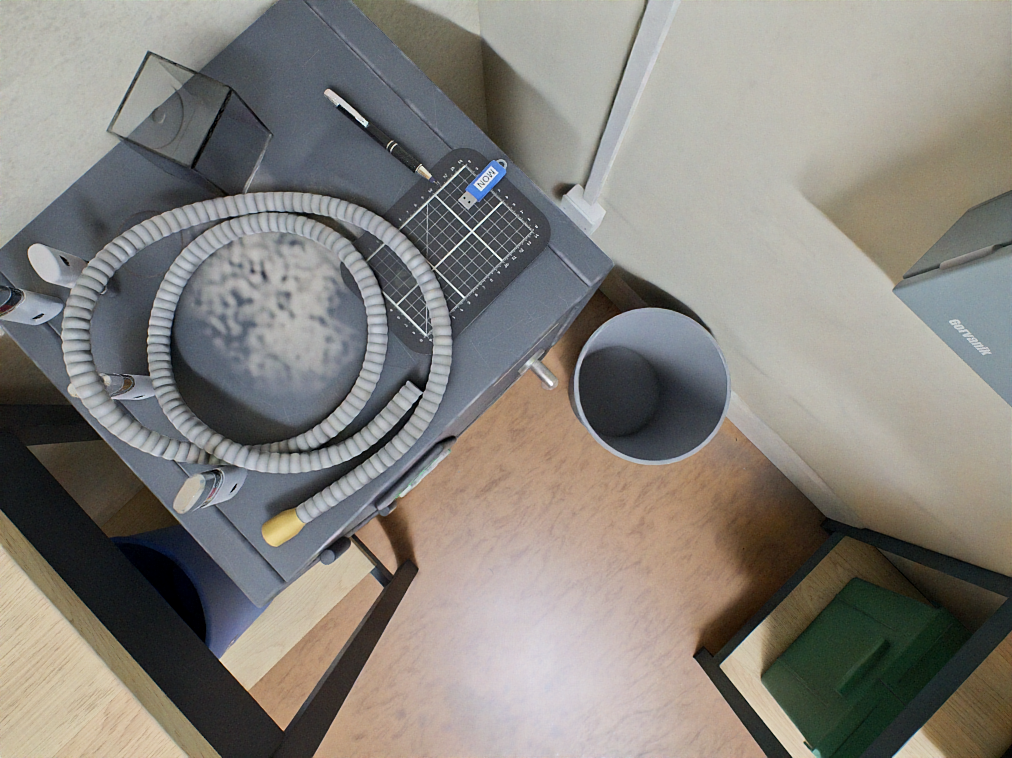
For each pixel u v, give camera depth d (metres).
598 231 1.154
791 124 0.537
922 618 1.027
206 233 0.494
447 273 0.506
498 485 1.384
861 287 0.638
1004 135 0.394
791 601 1.267
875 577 1.271
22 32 0.425
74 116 0.505
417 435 0.484
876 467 0.970
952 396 0.659
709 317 1.043
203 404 0.500
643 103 0.697
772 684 1.202
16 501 0.593
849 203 0.556
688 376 1.201
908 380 0.704
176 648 0.611
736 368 1.132
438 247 0.508
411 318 0.503
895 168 0.484
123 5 0.464
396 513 1.378
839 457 1.064
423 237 0.508
